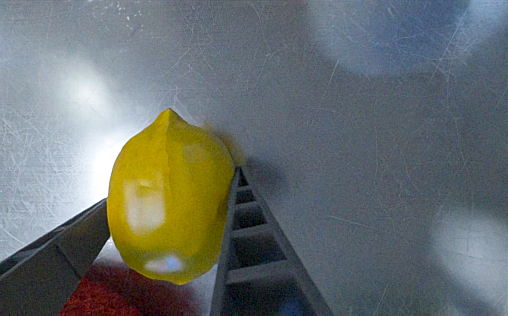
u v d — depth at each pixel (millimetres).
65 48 121
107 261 128
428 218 112
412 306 116
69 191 127
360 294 118
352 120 112
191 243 71
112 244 127
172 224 68
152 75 118
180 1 114
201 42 115
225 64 115
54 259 66
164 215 68
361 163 113
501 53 104
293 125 114
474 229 111
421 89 108
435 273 114
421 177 111
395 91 109
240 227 61
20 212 130
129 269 127
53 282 65
